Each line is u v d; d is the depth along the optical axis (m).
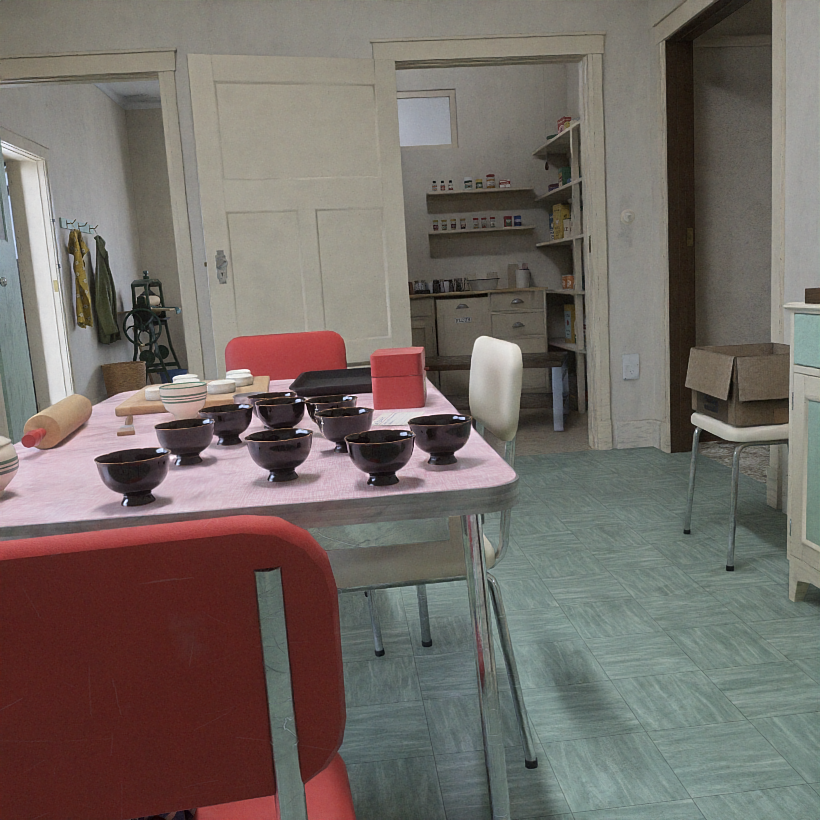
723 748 1.625
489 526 3.182
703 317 4.361
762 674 1.907
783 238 2.998
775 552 2.700
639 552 2.785
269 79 3.753
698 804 1.460
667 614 2.273
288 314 3.941
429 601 2.474
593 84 4.100
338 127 3.901
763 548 2.745
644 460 4.110
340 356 2.407
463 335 6.028
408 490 0.889
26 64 3.844
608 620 2.259
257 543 0.459
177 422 1.133
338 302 4.016
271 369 2.380
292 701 0.488
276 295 3.910
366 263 4.036
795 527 2.252
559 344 5.987
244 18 3.919
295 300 3.944
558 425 4.963
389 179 4.005
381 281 4.074
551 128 6.342
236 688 0.481
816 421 2.122
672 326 4.129
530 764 1.597
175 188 3.997
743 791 1.487
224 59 3.676
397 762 1.650
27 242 6.143
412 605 2.451
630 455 4.239
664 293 4.127
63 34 3.857
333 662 0.489
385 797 1.538
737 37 4.124
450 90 6.267
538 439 4.796
